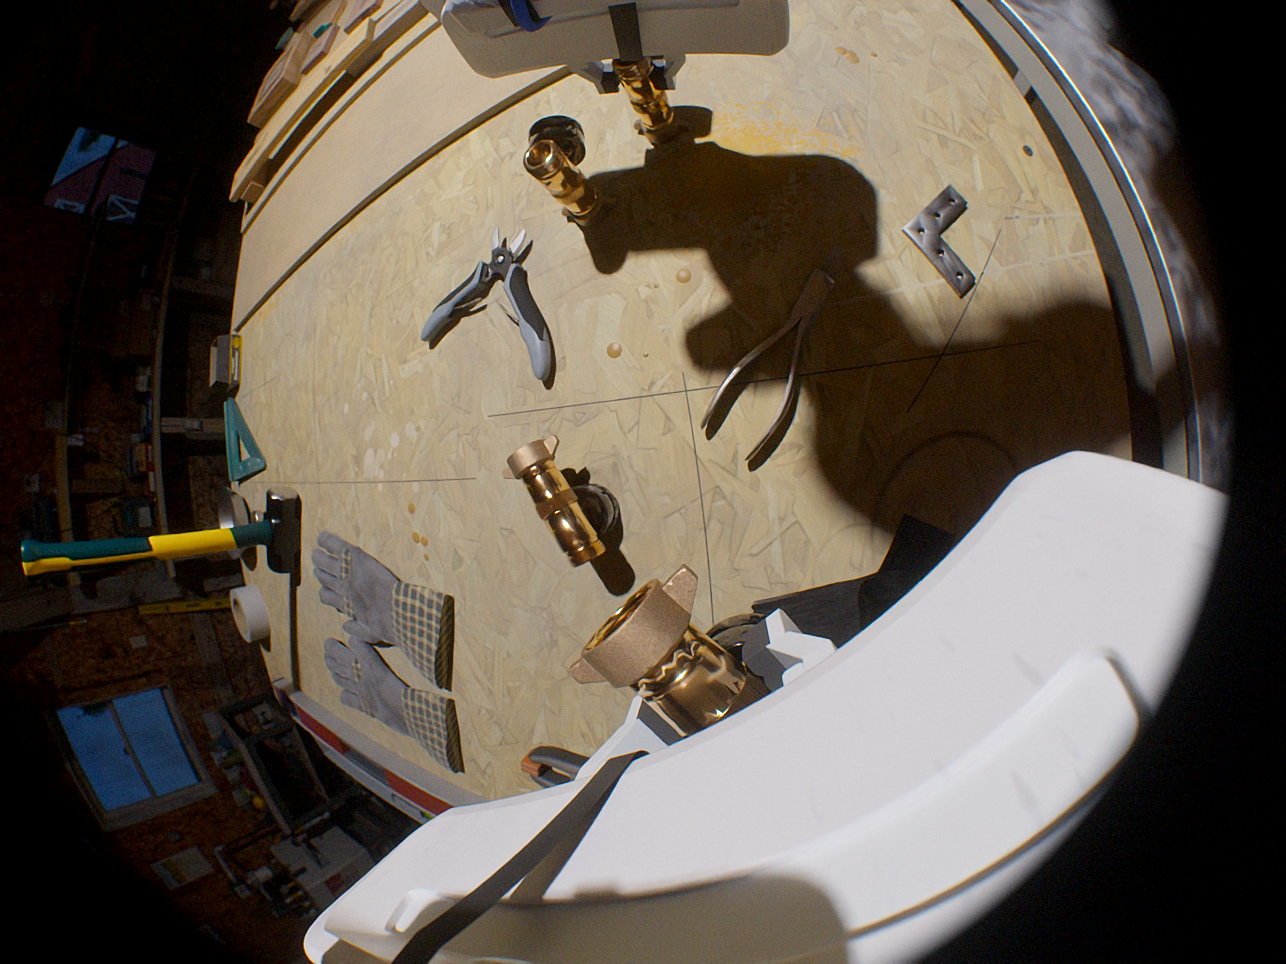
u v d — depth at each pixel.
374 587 0.381
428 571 0.372
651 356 0.284
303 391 0.505
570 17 0.162
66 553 0.196
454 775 0.355
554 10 0.110
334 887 1.065
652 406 0.281
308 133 0.569
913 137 0.196
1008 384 0.168
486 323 0.353
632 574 0.280
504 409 0.338
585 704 0.288
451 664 0.356
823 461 0.227
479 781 0.337
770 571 0.236
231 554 0.592
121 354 1.437
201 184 2.231
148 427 1.493
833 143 0.225
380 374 0.418
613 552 0.287
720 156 0.264
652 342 0.284
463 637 0.349
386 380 0.413
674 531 0.268
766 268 0.249
